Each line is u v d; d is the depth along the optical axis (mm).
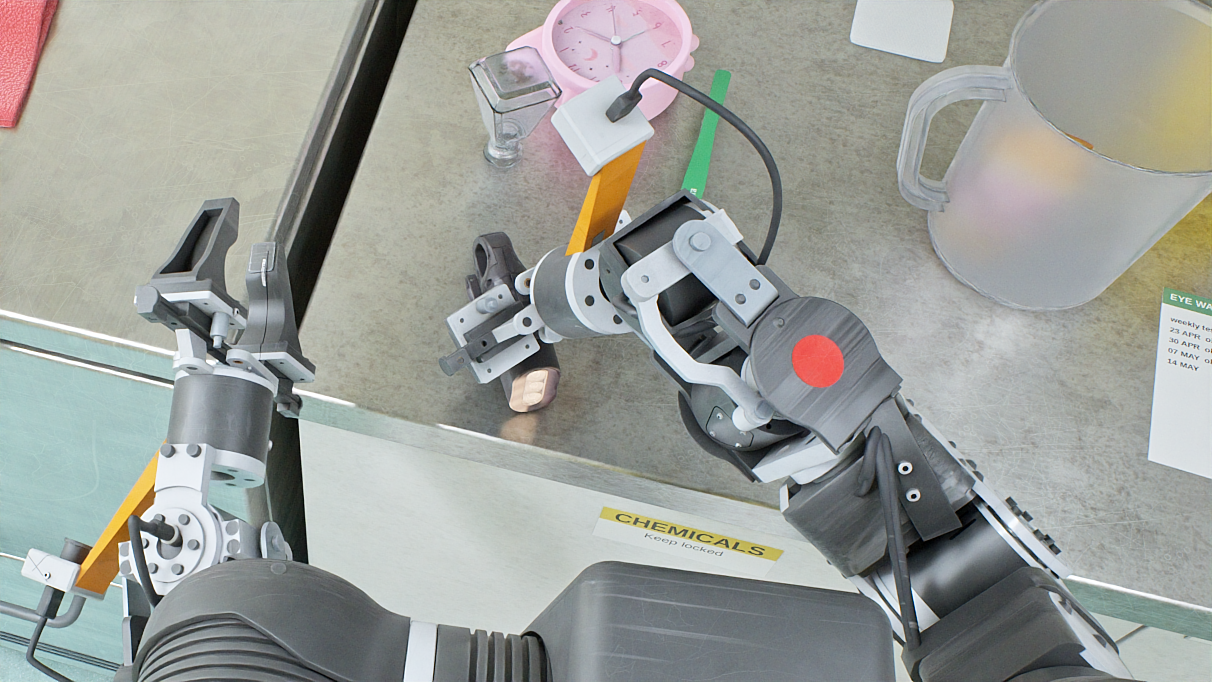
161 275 640
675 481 800
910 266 877
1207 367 832
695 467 804
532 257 886
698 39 924
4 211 864
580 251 672
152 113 905
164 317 619
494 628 1162
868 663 385
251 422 659
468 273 881
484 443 824
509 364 745
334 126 950
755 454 660
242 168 878
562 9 935
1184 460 799
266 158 882
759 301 589
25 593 1357
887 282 871
